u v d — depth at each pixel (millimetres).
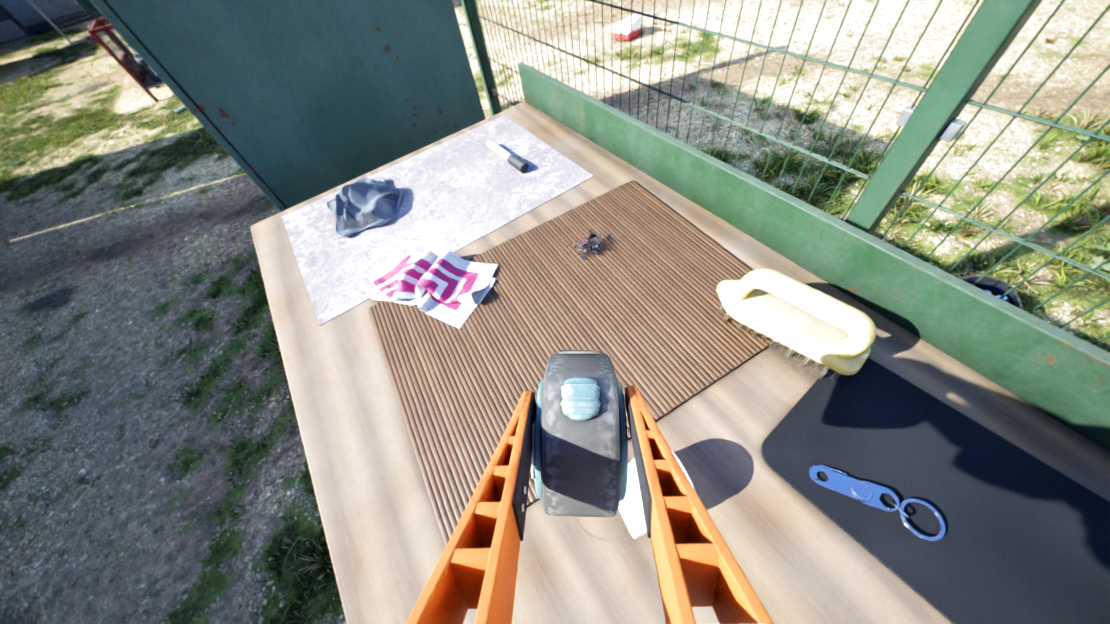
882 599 301
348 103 964
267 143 920
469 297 513
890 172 825
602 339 472
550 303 517
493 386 452
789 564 321
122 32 697
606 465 143
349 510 393
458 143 815
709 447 385
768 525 339
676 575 88
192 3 722
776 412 397
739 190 520
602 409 147
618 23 3195
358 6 860
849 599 303
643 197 625
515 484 119
